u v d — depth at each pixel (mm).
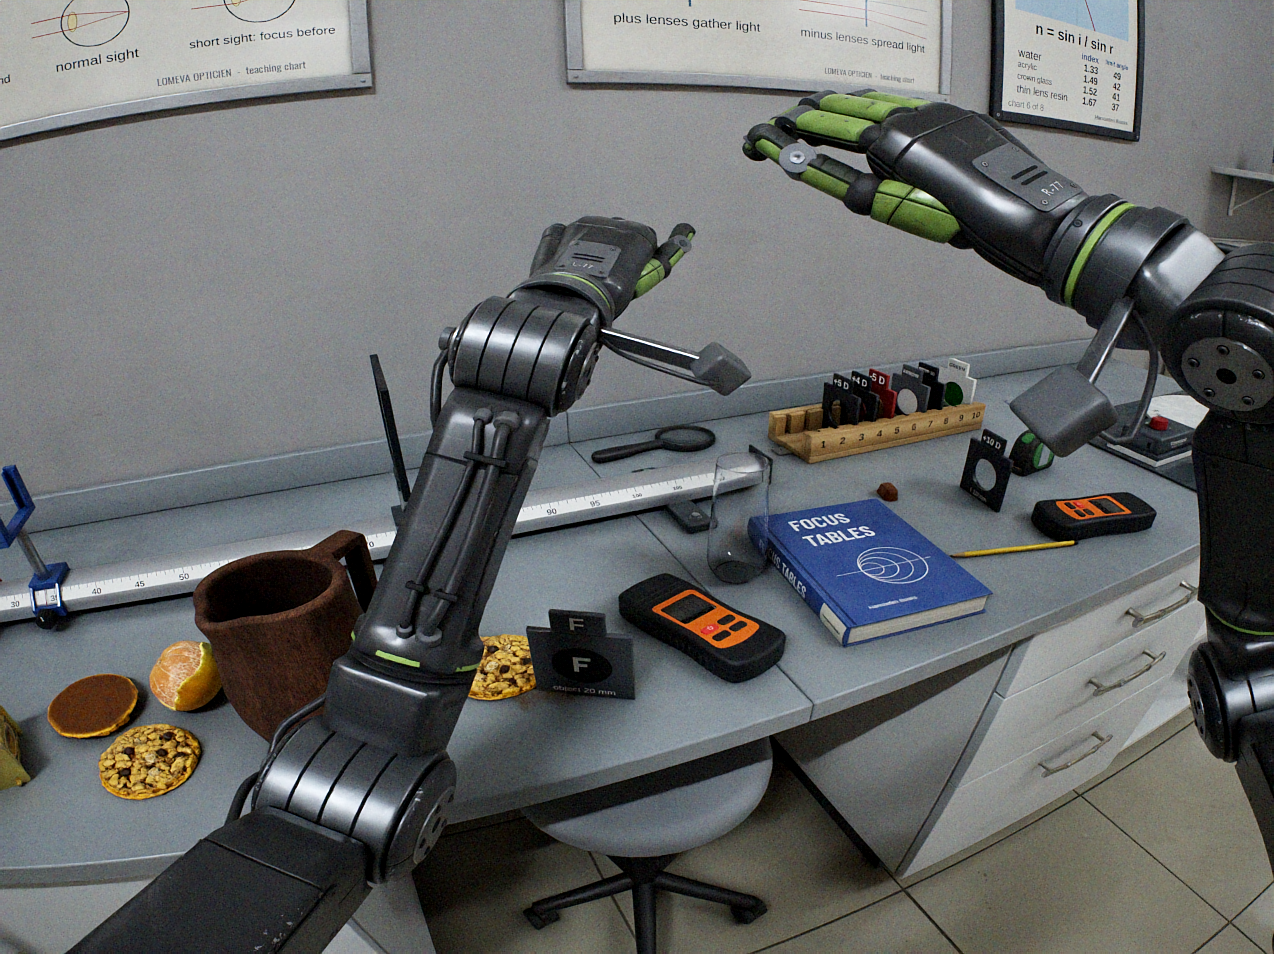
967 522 826
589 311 407
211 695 532
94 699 523
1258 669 303
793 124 307
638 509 854
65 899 406
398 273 892
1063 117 1142
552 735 534
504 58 802
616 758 510
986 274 1258
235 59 682
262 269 823
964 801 906
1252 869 942
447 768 342
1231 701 317
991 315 1312
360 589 565
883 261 1158
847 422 1021
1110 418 206
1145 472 934
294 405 921
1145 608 814
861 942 975
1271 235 1615
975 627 640
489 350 353
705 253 1036
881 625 628
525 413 357
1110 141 1221
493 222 905
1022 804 1051
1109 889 992
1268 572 270
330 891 246
